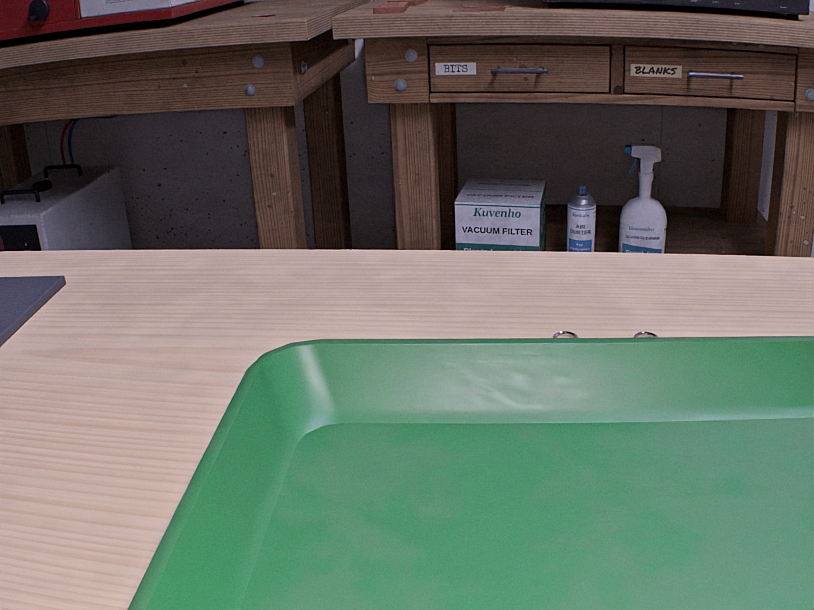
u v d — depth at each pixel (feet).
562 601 0.755
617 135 7.450
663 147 7.439
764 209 7.549
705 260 1.526
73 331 1.349
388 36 5.074
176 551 0.709
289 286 1.485
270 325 1.343
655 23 4.828
